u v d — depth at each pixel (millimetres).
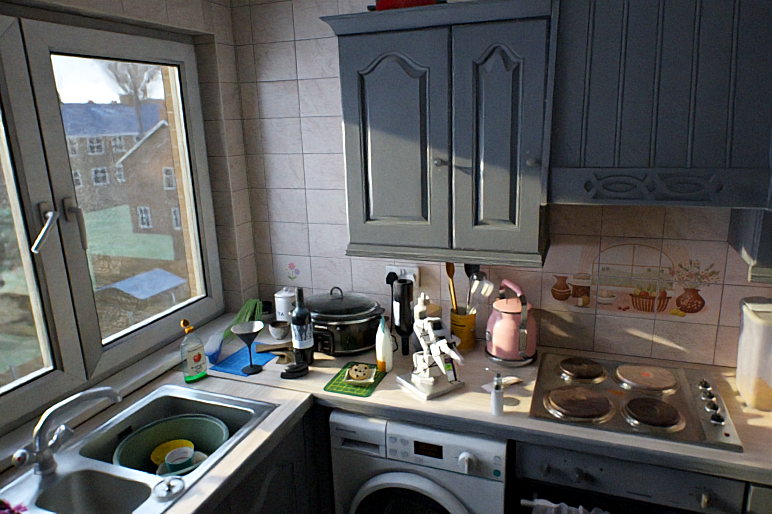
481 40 1643
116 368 1937
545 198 1531
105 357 1861
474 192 1767
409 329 2051
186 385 1924
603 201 1484
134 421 1756
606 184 1478
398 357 2089
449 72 1703
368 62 1785
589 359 1965
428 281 2253
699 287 1890
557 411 1653
